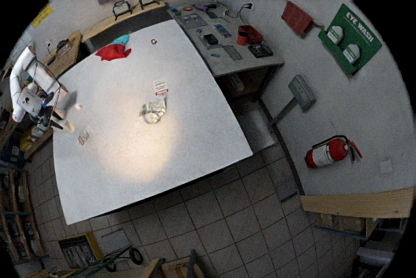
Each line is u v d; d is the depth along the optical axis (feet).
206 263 4.725
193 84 2.679
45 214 4.868
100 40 4.209
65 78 2.860
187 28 3.564
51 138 5.613
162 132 2.511
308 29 1.917
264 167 5.344
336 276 4.194
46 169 5.310
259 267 4.648
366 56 1.016
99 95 2.680
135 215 5.039
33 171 5.280
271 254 4.739
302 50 2.555
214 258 4.763
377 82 1.067
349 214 2.610
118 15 3.325
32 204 4.913
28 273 2.267
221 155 2.441
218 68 3.247
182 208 5.103
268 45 3.439
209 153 2.447
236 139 2.487
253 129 5.321
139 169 2.403
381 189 1.521
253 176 5.290
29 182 5.147
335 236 4.718
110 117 2.576
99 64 2.867
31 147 4.920
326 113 2.816
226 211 5.078
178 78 2.708
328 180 3.428
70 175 2.374
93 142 2.491
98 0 2.270
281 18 2.282
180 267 3.899
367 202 1.944
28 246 3.421
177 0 3.899
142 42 2.955
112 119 2.568
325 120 2.937
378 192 1.611
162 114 2.570
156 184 2.361
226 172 5.318
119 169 2.402
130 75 2.750
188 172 2.395
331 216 3.946
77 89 2.746
